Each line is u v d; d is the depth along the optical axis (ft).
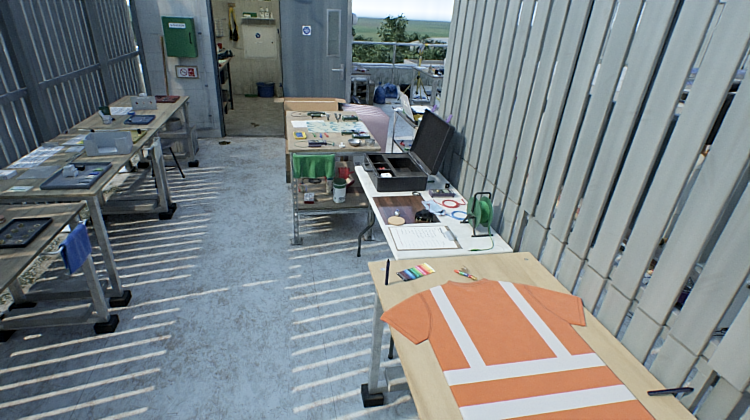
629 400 3.722
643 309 4.160
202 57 17.093
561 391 3.776
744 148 3.184
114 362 7.022
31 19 9.695
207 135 18.654
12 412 6.101
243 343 7.557
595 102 4.688
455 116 8.543
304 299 8.771
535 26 5.735
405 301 4.828
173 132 15.438
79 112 11.786
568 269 5.259
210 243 10.602
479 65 7.412
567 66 5.124
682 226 3.712
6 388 6.462
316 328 8.001
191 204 12.559
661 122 3.877
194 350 7.349
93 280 7.155
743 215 3.210
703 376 3.638
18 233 5.765
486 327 4.499
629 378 3.972
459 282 5.233
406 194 8.153
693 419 3.593
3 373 6.711
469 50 7.864
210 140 18.365
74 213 6.394
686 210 3.668
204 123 18.389
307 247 10.659
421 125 9.233
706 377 3.614
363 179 8.756
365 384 6.630
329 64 17.746
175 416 6.172
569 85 5.329
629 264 4.309
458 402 3.617
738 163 3.231
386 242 11.084
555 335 4.439
